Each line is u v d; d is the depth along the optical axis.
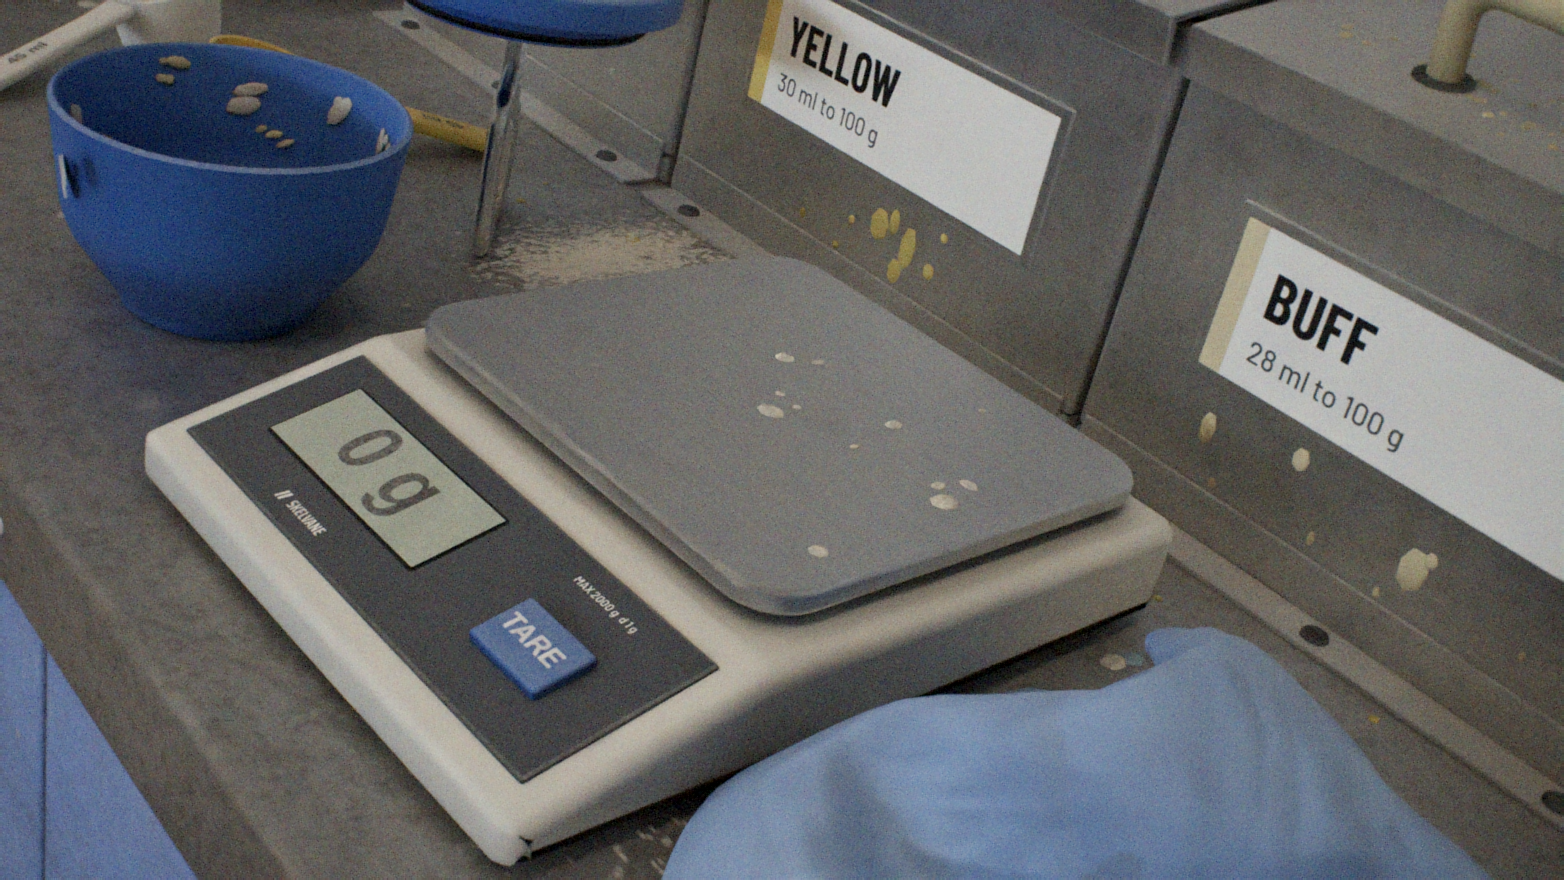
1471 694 0.500
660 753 0.382
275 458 0.453
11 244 0.581
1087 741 0.349
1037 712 0.356
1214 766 0.346
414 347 0.498
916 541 0.439
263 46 0.698
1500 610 0.491
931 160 0.629
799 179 0.687
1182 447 0.568
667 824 0.399
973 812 0.359
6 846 0.616
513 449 0.460
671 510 0.428
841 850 0.353
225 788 0.382
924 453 0.481
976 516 0.456
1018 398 0.525
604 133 0.774
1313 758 0.351
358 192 0.528
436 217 0.672
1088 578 0.476
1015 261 0.608
